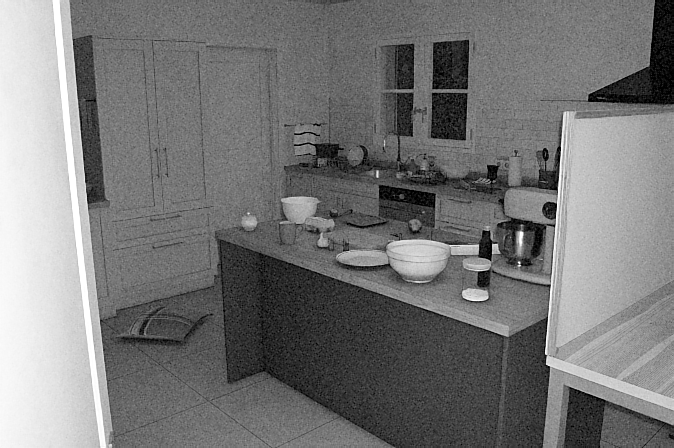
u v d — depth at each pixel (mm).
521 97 4537
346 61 5903
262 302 3454
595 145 1803
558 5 4197
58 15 765
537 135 4478
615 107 4006
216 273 5037
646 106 3852
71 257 780
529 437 2152
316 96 6070
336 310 2954
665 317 2093
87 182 4327
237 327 3384
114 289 4323
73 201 820
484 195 4214
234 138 5637
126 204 4413
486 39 4684
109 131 4238
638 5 3792
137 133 4381
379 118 5690
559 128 4337
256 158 5833
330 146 5908
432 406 2562
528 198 2314
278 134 5826
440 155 5208
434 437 2581
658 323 2040
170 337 3910
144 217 4518
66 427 644
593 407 2526
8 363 437
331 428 2950
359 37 5718
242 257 3329
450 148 5118
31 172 570
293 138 5961
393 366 2707
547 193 2272
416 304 2181
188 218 4783
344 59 5920
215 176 5566
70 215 798
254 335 3475
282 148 5875
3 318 434
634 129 1980
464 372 2398
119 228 4406
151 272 4639
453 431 2492
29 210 550
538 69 4394
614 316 2111
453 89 5012
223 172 5617
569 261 1811
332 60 6053
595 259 1935
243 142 5712
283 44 5694
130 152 4369
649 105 3837
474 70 4813
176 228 4725
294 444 2816
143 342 3975
